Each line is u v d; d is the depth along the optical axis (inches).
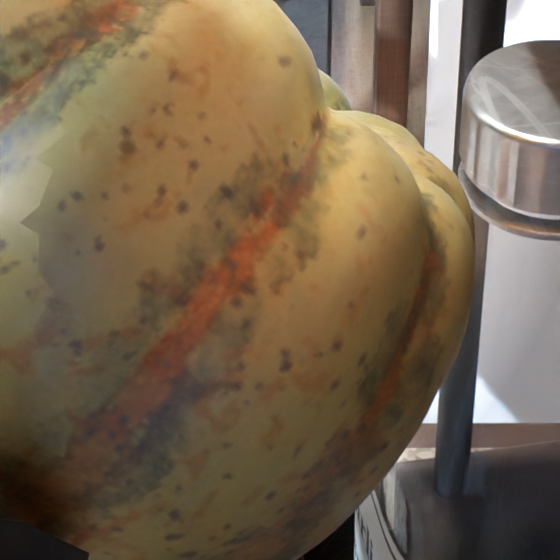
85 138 6.15
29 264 6.11
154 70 6.25
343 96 8.74
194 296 6.24
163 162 6.15
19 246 6.11
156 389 6.27
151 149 6.15
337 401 6.51
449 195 7.71
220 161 6.22
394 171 6.66
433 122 39.42
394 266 6.55
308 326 6.32
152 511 6.48
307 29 72.36
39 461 6.39
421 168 7.71
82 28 6.46
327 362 6.40
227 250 6.27
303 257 6.33
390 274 6.53
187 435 6.32
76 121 6.18
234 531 6.63
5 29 6.45
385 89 60.02
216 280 6.26
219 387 6.28
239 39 6.39
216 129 6.23
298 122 6.48
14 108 6.32
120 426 6.31
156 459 6.36
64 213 6.09
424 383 6.92
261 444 6.40
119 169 6.12
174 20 6.40
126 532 6.56
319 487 6.77
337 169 6.51
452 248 7.00
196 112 6.22
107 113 6.17
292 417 6.40
